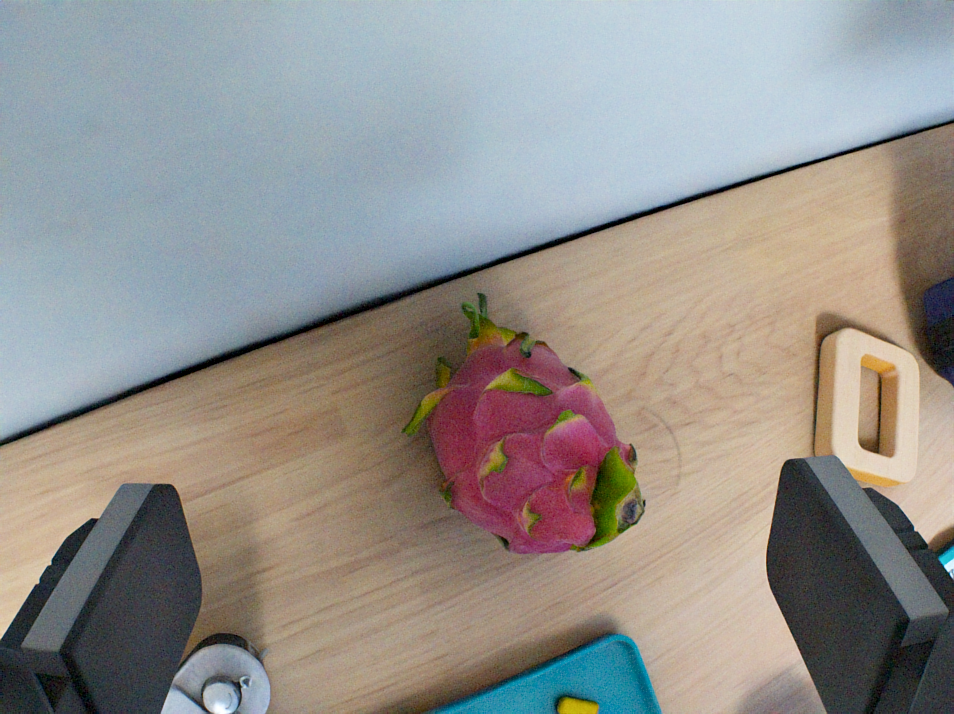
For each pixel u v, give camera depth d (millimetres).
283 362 353
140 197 183
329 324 365
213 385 341
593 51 215
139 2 117
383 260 326
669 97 277
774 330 439
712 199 451
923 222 512
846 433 414
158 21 124
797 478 98
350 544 340
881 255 487
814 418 432
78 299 220
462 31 177
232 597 319
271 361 351
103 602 78
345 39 159
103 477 315
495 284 394
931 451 457
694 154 368
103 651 76
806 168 485
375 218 275
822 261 466
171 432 330
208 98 157
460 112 221
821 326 452
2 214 155
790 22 246
